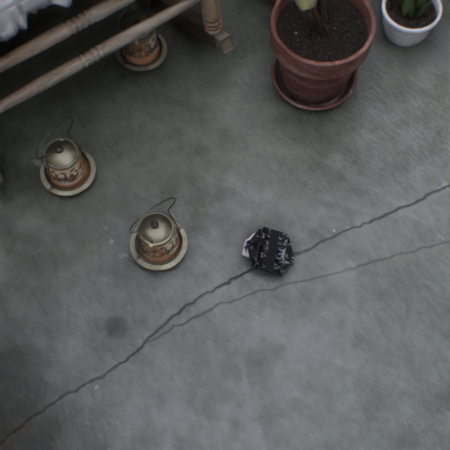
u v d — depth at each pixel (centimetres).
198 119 176.9
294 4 166.7
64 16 187.8
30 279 162.4
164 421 151.3
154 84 180.5
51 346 157.0
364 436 150.3
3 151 173.8
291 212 168.2
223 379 154.5
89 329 158.3
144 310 159.8
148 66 180.6
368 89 180.0
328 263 163.8
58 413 151.9
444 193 169.9
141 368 155.3
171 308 160.0
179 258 162.6
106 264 163.6
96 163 172.7
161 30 186.2
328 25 164.5
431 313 159.6
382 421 151.4
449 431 150.7
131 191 170.1
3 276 162.6
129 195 169.7
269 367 155.4
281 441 149.9
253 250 160.6
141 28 160.3
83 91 179.7
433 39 185.3
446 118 177.1
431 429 150.8
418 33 176.8
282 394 153.3
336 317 159.3
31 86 154.9
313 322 158.9
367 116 177.3
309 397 153.1
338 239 165.8
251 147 174.2
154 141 174.8
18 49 147.0
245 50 184.1
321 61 161.0
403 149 174.1
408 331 158.2
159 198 169.4
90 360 155.9
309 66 158.8
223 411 152.1
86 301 160.6
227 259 164.1
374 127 176.2
